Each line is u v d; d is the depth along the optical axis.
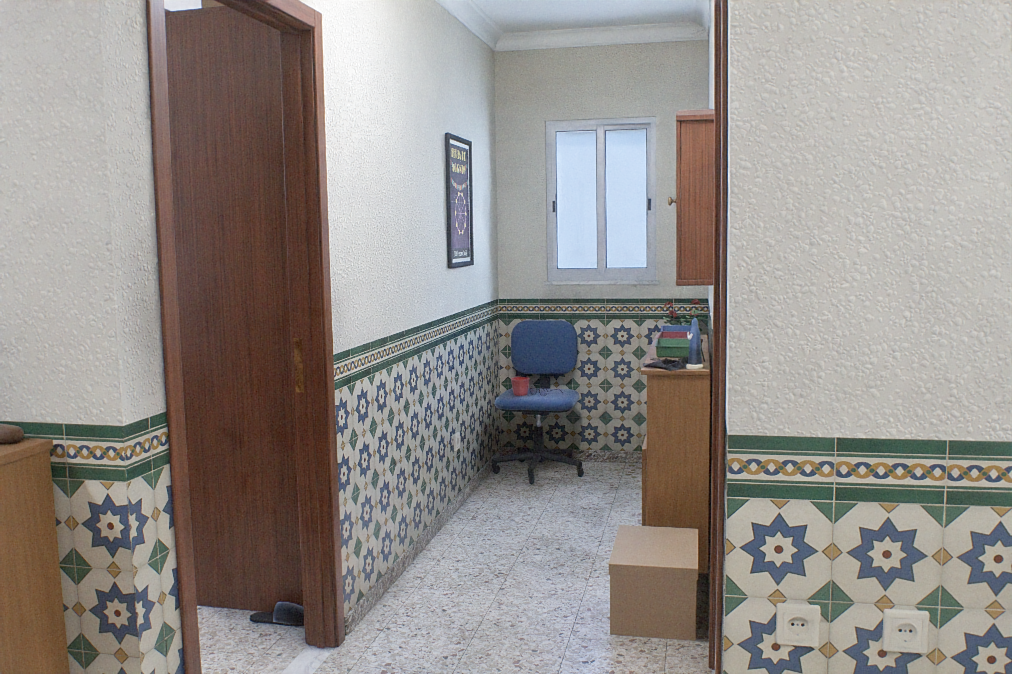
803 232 1.650
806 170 1.637
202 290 3.235
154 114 1.977
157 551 2.019
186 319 3.262
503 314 5.489
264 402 3.230
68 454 1.934
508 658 2.932
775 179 1.651
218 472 3.303
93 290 1.875
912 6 1.567
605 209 5.347
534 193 5.366
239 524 3.308
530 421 5.526
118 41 1.864
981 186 1.575
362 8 3.233
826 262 1.647
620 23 5.011
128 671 1.963
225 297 3.218
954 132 1.575
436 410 4.199
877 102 1.597
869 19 1.585
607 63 5.190
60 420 1.928
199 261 3.225
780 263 1.665
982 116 1.562
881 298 1.633
